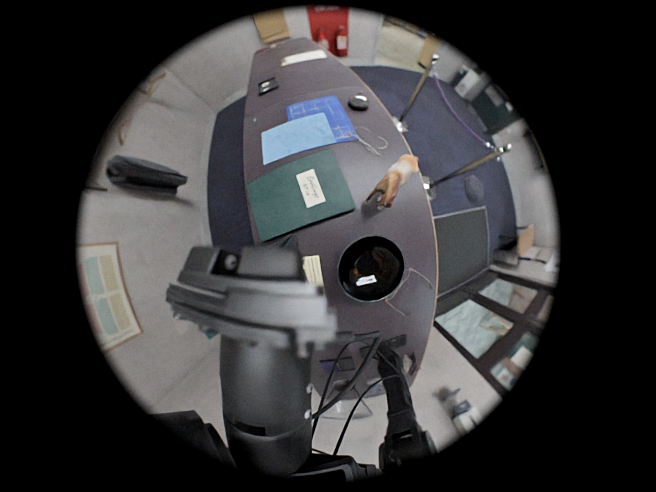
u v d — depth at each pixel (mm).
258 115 340
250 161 360
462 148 834
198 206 1281
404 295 331
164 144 570
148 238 572
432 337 652
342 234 343
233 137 1294
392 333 346
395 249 273
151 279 548
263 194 344
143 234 517
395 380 170
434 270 310
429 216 300
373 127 294
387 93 916
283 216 341
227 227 1402
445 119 803
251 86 325
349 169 323
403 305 334
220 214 1406
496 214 812
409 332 337
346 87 280
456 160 899
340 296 359
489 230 881
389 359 260
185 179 734
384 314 345
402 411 78
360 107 277
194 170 1156
